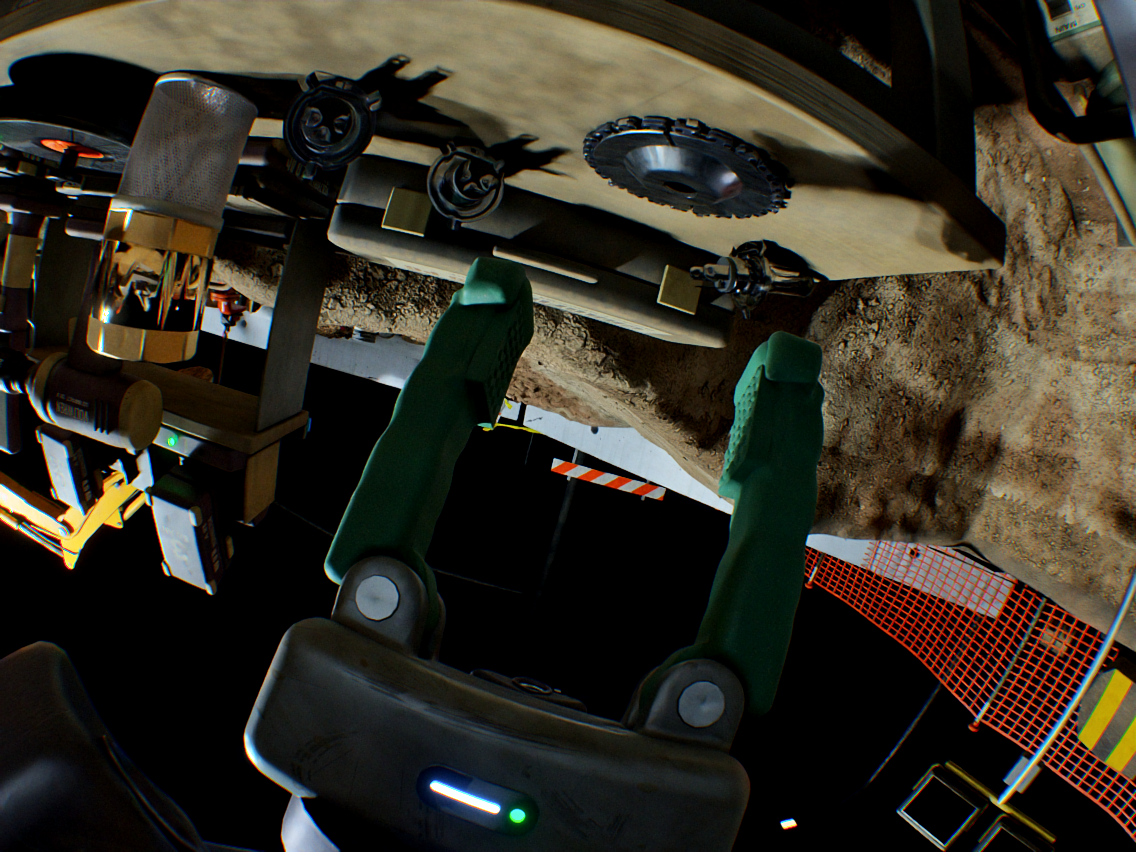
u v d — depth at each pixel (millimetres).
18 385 242
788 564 86
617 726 75
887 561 3399
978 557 1425
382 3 101
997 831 356
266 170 251
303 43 125
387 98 175
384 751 55
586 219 294
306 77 148
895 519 1320
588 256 299
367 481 97
